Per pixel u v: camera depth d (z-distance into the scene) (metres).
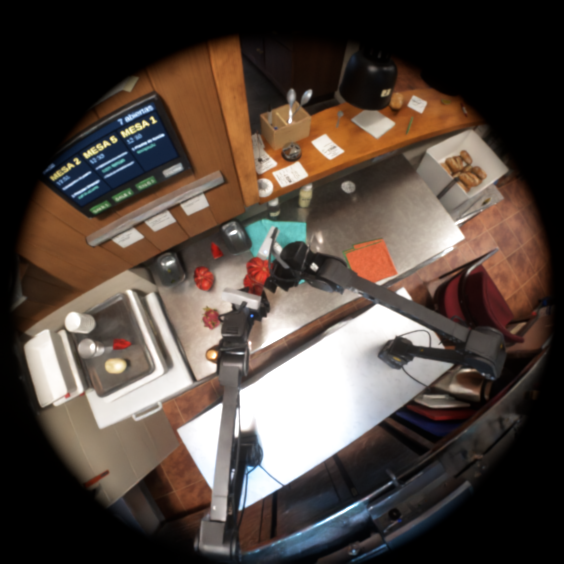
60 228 0.552
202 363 1.015
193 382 1.036
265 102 2.452
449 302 1.534
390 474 0.953
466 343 0.482
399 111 1.009
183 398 1.828
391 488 0.955
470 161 1.331
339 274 0.552
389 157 1.244
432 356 0.706
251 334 1.042
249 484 0.910
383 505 0.878
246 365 0.588
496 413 1.016
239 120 0.537
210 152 0.602
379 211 1.170
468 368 1.662
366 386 0.994
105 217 0.611
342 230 1.146
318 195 1.185
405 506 0.840
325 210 1.167
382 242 1.127
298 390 0.990
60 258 0.645
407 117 1.002
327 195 1.185
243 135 0.585
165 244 0.869
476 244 2.120
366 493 0.971
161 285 1.084
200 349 1.027
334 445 0.945
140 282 1.016
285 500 1.237
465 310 1.321
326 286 0.565
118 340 0.894
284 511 1.139
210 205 0.799
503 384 1.374
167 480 1.694
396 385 0.995
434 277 2.046
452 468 0.967
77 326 0.824
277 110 0.883
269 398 0.983
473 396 1.419
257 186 0.805
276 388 0.991
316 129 0.972
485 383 1.365
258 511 1.237
